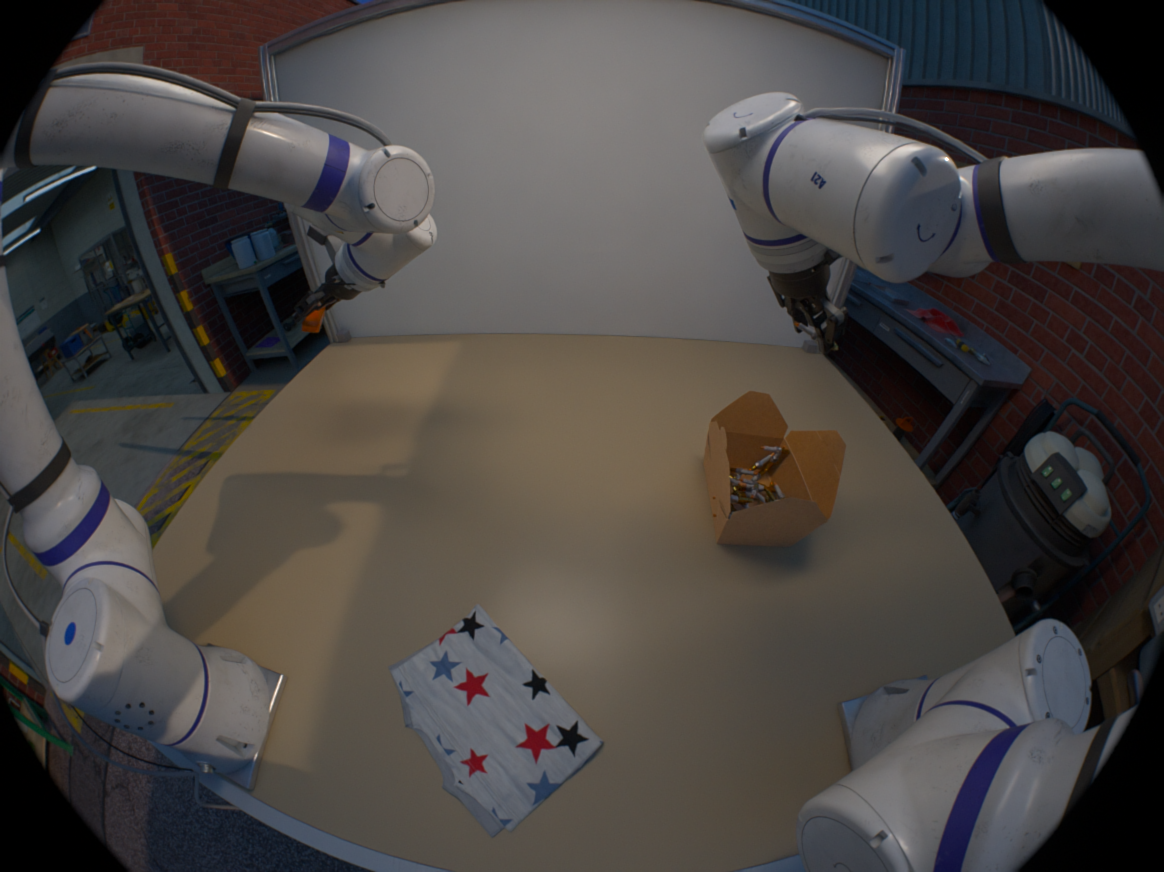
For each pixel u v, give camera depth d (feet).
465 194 2.991
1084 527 1.226
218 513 1.957
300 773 0.933
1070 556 1.373
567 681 1.401
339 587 1.680
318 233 1.652
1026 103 1.460
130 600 0.708
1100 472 1.294
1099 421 1.663
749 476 2.337
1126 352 1.158
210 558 1.680
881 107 2.039
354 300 3.709
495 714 1.257
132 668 0.534
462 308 3.790
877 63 1.772
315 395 3.081
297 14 5.740
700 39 1.997
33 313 9.052
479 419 2.809
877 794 0.435
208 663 0.932
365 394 3.082
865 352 6.345
